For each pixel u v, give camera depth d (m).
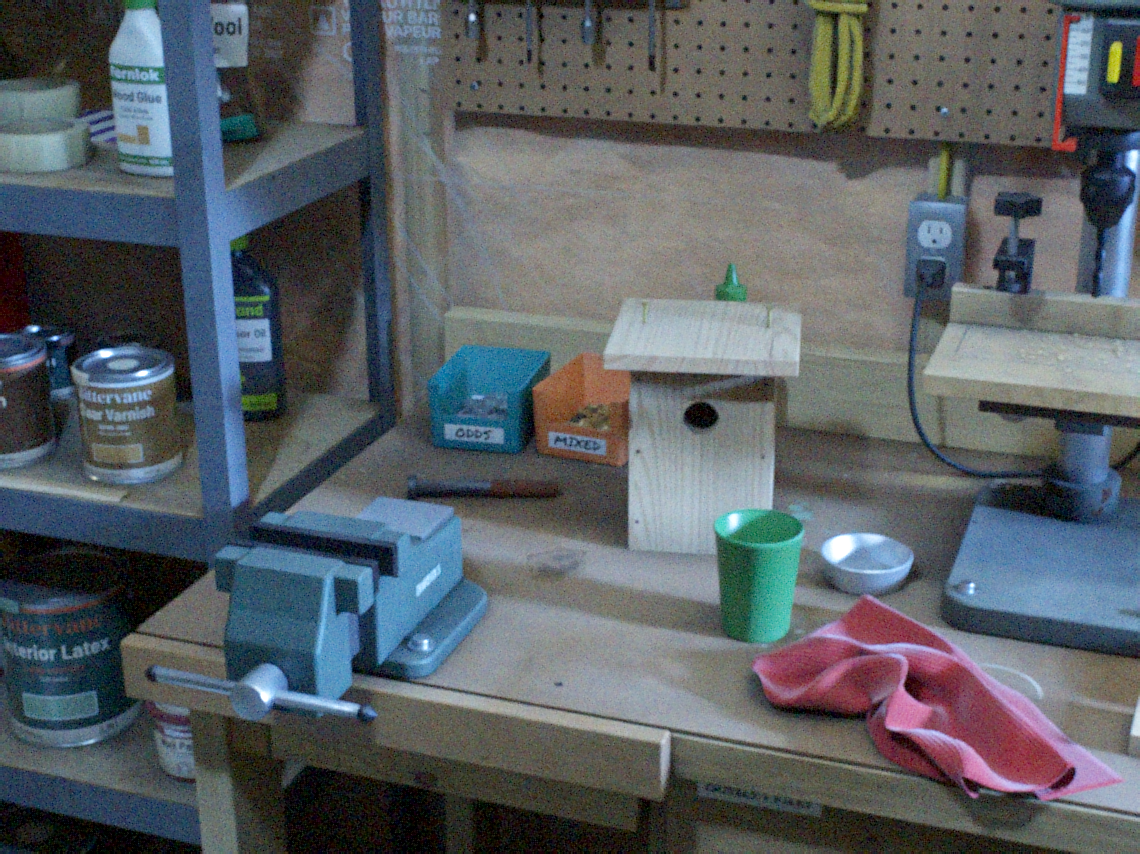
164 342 2.231
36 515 1.858
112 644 2.028
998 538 1.557
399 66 1.992
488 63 1.904
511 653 1.420
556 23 1.861
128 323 2.239
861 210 1.867
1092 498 1.578
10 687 2.041
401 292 2.104
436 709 1.354
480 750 1.353
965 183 1.827
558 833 2.281
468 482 1.717
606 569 1.568
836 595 1.515
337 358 2.170
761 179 1.893
